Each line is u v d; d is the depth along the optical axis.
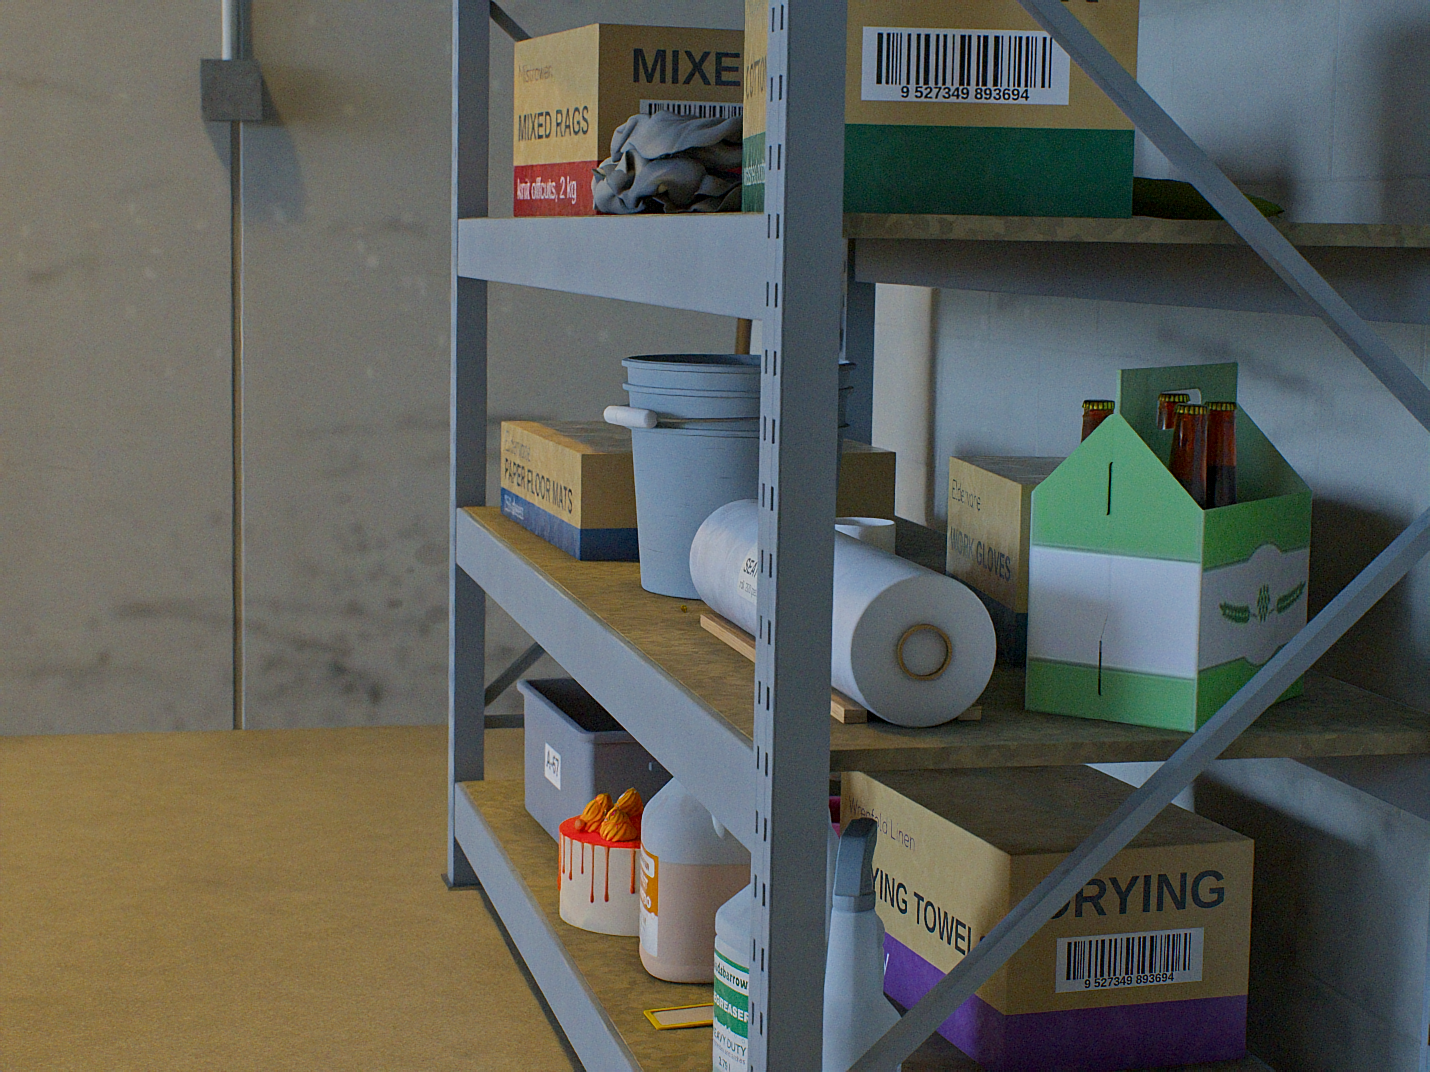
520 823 3.426
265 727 4.853
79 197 4.660
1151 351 3.008
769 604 1.889
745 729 2.031
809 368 1.858
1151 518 2.054
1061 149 2.049
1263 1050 2.731
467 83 3.570
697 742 2.137
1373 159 2.474
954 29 2.029
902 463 3.966
